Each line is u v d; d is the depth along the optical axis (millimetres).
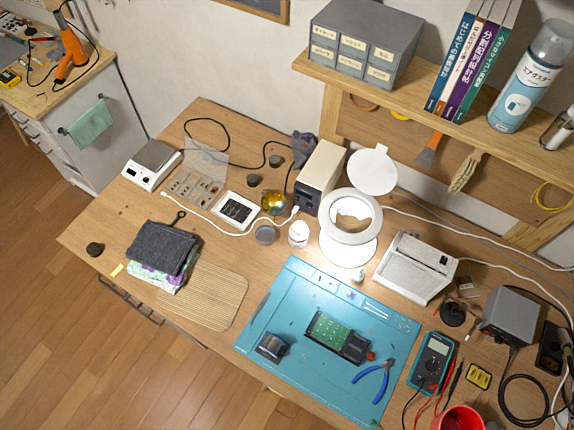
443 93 646
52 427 1394
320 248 1048
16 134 2198
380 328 935
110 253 1018
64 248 1812
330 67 748
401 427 819
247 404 1486
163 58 1350
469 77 595
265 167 1187
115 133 1729
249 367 880
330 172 1024
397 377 874
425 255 853
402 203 1134
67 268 1757
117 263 1004
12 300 1660
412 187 1191
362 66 754
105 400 1464
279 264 1020
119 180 1146
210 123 1279
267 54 1070
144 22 1238
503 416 831
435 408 838
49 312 1641
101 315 1648
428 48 799
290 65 1058
